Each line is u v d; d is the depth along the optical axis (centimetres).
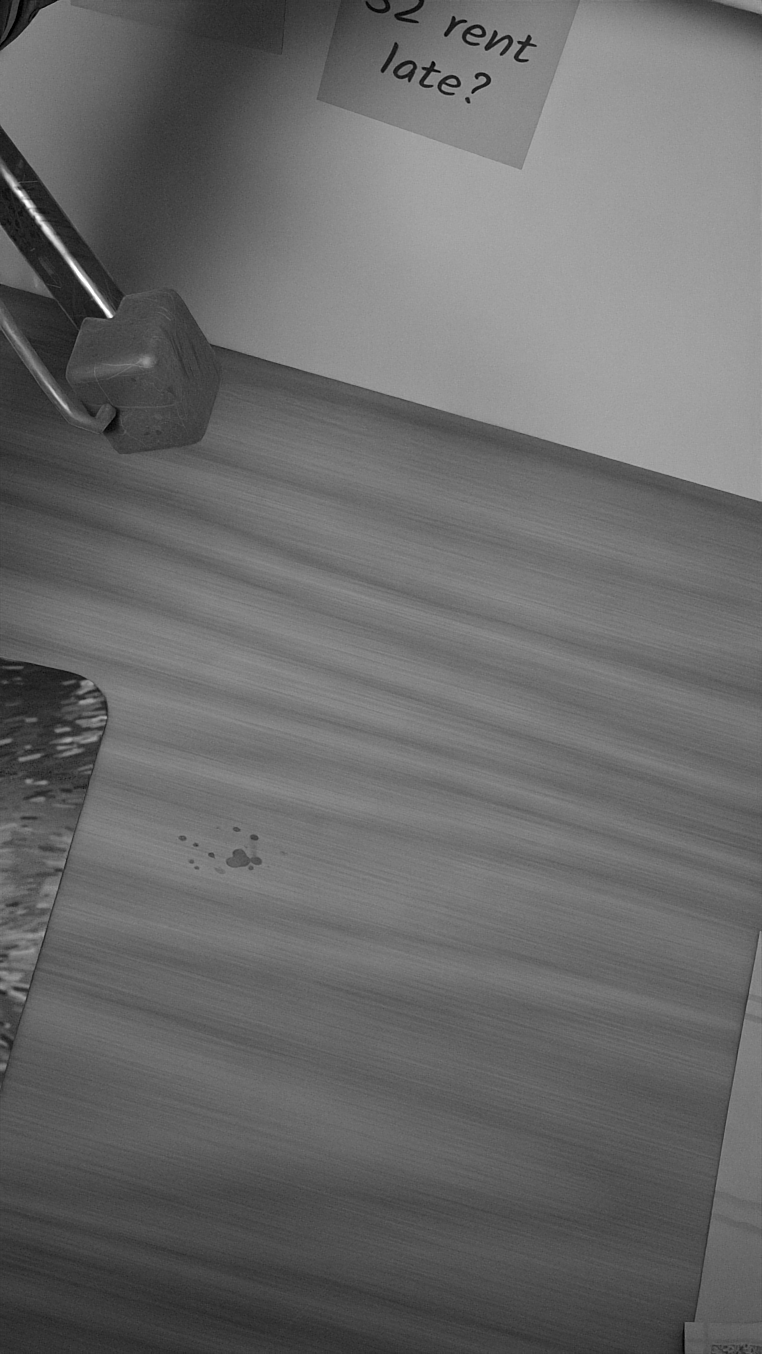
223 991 79.3
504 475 94.6
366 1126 77.2
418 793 85.1
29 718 84.3
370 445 94.5
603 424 95.1
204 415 50.8
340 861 83.0
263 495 92.2
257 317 95.1
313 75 85.6
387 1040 79.2
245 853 82.6
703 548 93.9
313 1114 77.2
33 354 49.4
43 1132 75.4
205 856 82.3
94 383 49.8
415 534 92.2
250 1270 73.8
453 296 91.9
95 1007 78.3
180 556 89.8
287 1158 76.2
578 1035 80.3
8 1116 75.6
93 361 49.7
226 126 88.2
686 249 87.5
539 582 91.7
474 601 90.7
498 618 90.3
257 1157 76.0
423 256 90.7
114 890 80.9
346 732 86.2
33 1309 72.0
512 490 94.2
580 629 90.6
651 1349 74.2
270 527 91.3
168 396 49.8
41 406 93.1
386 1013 79.7
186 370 50.3
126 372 49.4
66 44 87.1
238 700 86.3
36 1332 71.6
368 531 91.9
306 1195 75.5
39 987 78.4
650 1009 81.4
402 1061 78.8
